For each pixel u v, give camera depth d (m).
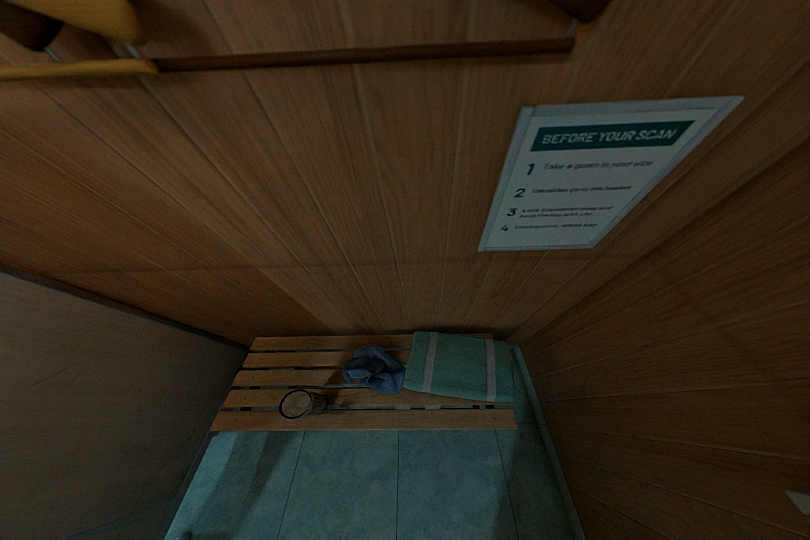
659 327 0.488
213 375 0.996
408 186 0.347
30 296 0.542
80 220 0.404
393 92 0.244
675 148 0.291
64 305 0.592
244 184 0.342
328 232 0.436
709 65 0.227
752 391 0.354
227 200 0.368
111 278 0.580
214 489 0.949
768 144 0.296
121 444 0.688
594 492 0.710
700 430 0.424
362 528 0.858
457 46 0.190
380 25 0.202
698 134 0.273
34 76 0.194
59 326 0.583
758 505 0.353
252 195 0.359
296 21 0.199
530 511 0.871
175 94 0.244
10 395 0.509
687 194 0.364
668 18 0.199
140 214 0.392
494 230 0.423
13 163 0.311
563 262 0.531
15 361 0.518
